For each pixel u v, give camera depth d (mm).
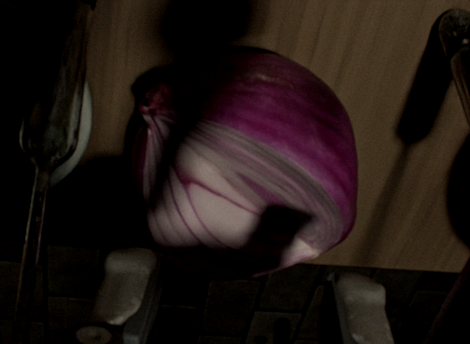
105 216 330
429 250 354
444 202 331
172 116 236
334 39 270
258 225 266
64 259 1580
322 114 237
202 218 254
